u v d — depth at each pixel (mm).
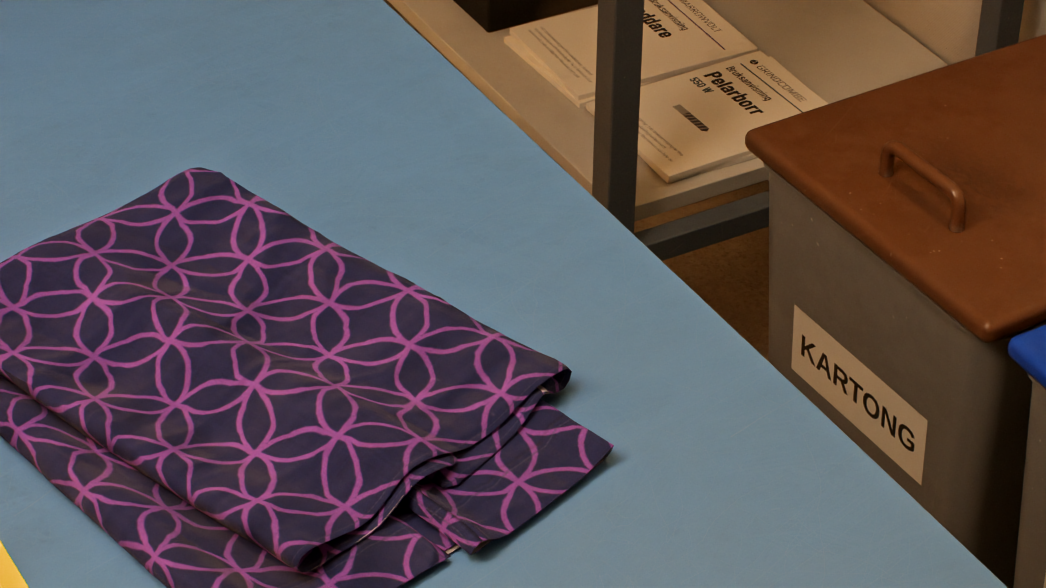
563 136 2296
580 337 1170
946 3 2457
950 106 1985
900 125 1958
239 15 1407
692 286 2688
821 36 2469
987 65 2042
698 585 1034
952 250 1818
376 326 1149
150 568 1017
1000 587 1040
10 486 1065
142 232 1201
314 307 1163
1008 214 1861
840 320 1942
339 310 1159
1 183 1258
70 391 1092
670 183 2239
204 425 1089
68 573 1022
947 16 2463
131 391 1106
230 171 1274
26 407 1091
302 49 1378
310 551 1030
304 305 1164
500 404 1108
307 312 1161
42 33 1384
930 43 2505
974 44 2437
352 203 1254
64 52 1367
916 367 1868
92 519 1042
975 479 1877
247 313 1159
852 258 1891
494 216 1250
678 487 1085
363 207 1252
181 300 1154
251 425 1085
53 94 1330
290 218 1205
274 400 1090
